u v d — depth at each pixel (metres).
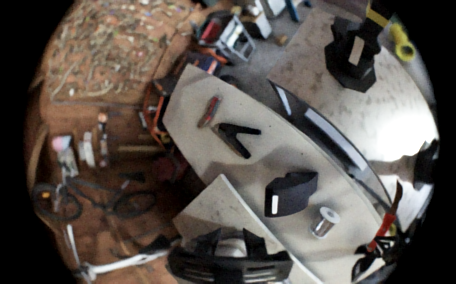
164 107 1.618
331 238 0.227
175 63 1.461
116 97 1.092
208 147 0.492
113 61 0.769
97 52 0.493
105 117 0.947
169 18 0.878
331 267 0.185
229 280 0.066
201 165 0.518
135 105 1.410
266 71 1.336
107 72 0.789
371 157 0.195
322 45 0.252
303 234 0.288
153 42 1.003
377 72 0.144
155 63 1.241
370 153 0.198
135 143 1.789
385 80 0.127
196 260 0.085
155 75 1.332
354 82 0.209
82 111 0.719
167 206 1.686
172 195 1.930
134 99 1.342
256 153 0.384
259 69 1.382
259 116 0.374
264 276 0.077
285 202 0.208
